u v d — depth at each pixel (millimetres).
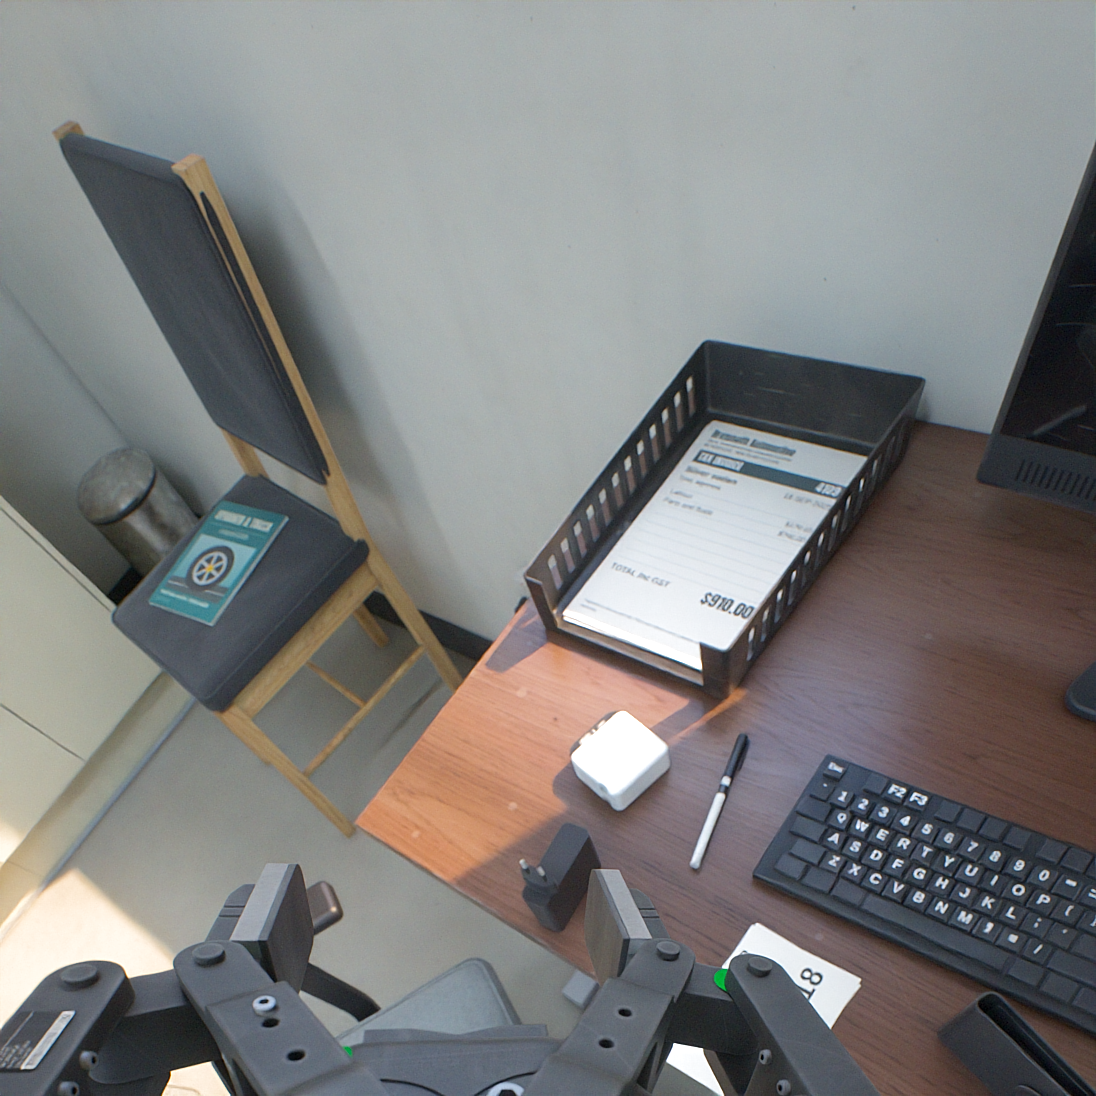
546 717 675
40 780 1685
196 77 819
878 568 623
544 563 661
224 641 1218
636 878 599
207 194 824
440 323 906
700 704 632
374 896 1577
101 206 971
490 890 636
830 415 658
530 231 733
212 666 1212
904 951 522
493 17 597
